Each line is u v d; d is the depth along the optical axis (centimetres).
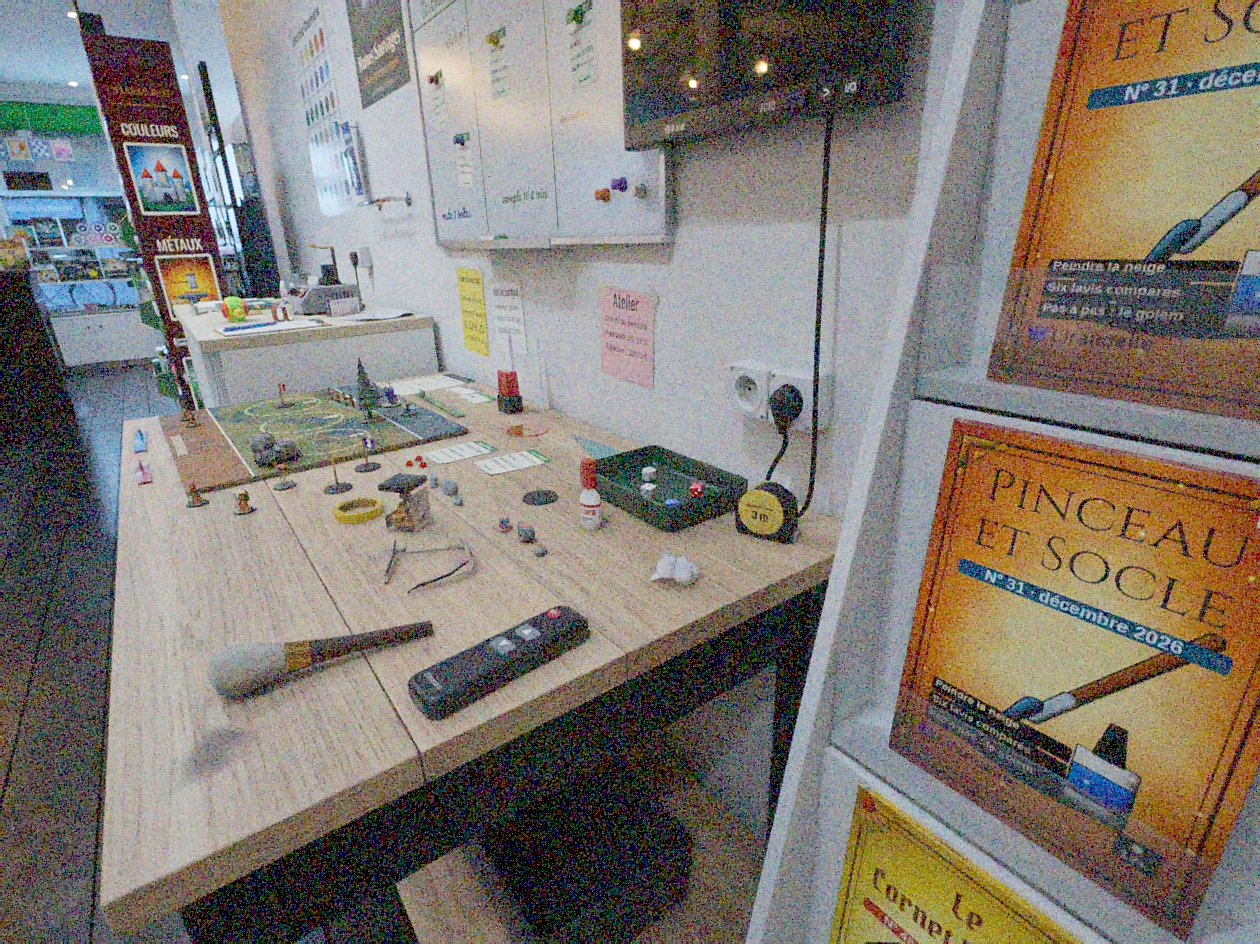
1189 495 37.5
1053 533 43.6
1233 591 36.5
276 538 78.2
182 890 37.5
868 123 64.7
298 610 62.6
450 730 46.6
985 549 47.5
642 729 64.7
